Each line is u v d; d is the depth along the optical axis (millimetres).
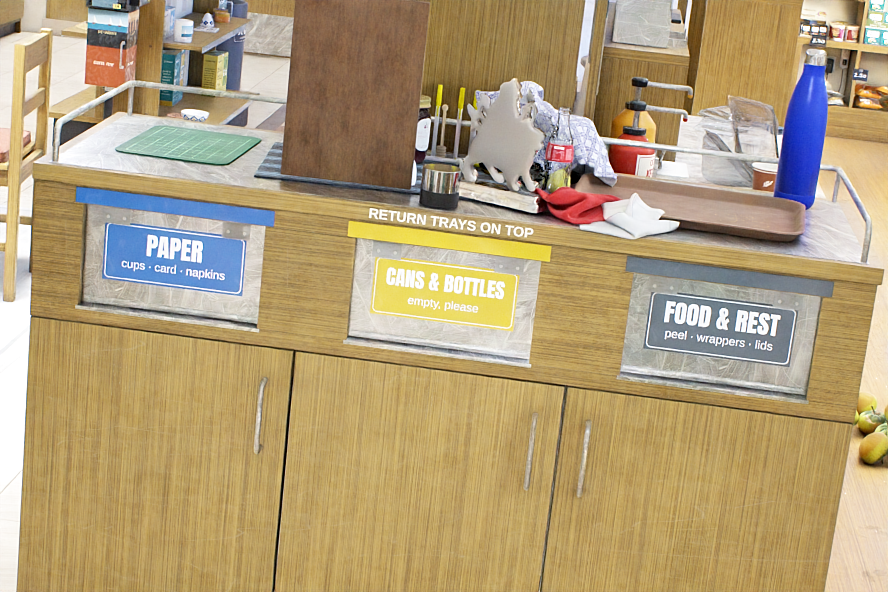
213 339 3409
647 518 3402
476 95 3672
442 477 3422
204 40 8329
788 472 3354
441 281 3354
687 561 3415
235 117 8982
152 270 3403
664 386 3337
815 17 10875
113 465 3482
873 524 4861
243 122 9202
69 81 9969
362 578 3488
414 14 3345
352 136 3409
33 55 5893
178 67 8724
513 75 3800
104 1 7684
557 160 3448
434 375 3375
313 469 3444
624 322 3315
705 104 6467
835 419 3320
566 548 3433
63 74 10157
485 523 3436
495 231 3291
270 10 11451
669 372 3347
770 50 6399
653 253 3273
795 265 3253
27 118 8877
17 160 5825
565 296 3314
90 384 3447
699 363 3344
